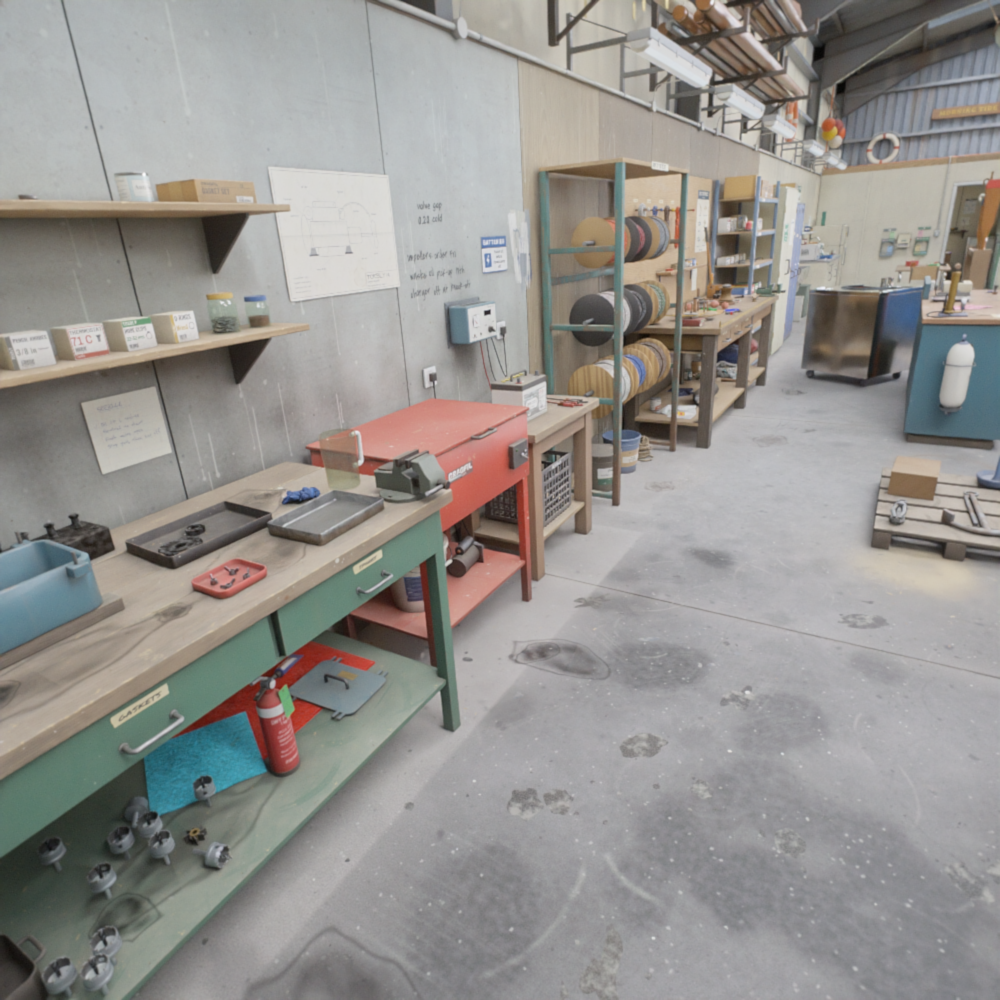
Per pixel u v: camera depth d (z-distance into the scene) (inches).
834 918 61.41
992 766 77.10
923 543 130.21
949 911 61.41
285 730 68.89
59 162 62.50
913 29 423.16
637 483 170.21
